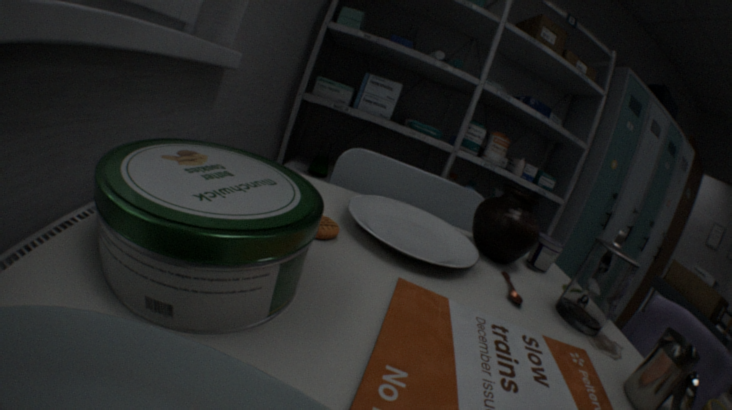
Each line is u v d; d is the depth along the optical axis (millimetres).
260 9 655
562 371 226
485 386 191
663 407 166
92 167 306
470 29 1398
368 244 379
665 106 1167
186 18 507
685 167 1265
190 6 496
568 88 1481
